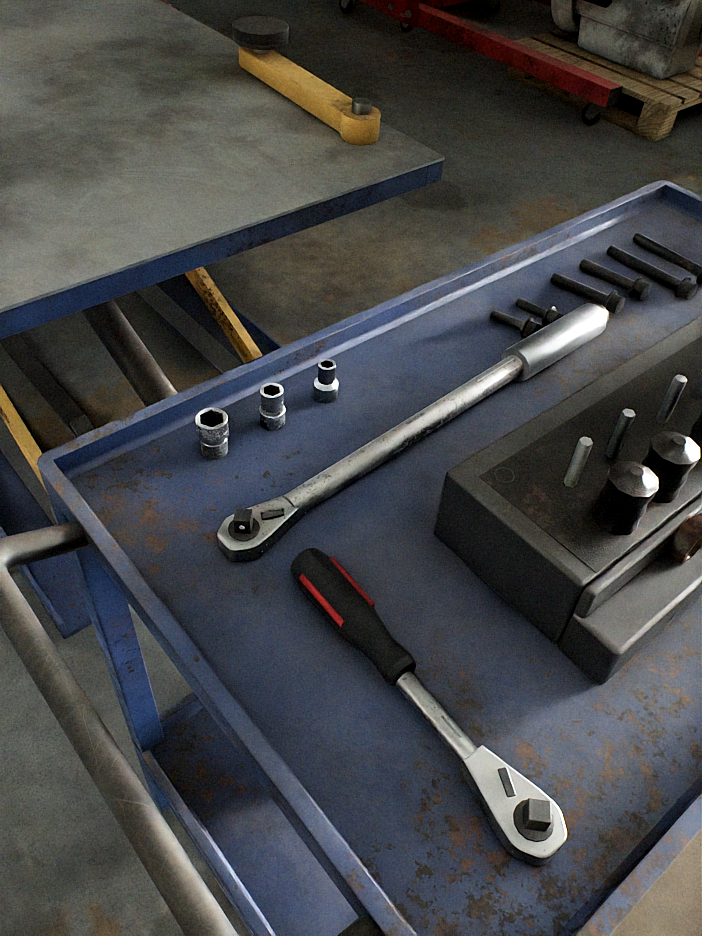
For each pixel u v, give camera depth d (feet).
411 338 2.576
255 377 2.338
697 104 11.077
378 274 7.589
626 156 9.756
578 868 1.469
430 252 7.923
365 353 2.508
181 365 6.475
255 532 1.900
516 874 1.456
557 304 2.762
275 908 2.859
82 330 6.721
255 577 1.884
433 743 1.622
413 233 8.163
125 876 3.797
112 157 4.250
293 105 4.866
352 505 2.060
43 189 3.967
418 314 2.669
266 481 2.101
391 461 2.180
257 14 12.663
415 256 7.854
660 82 10.282
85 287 3.464
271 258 7.677
